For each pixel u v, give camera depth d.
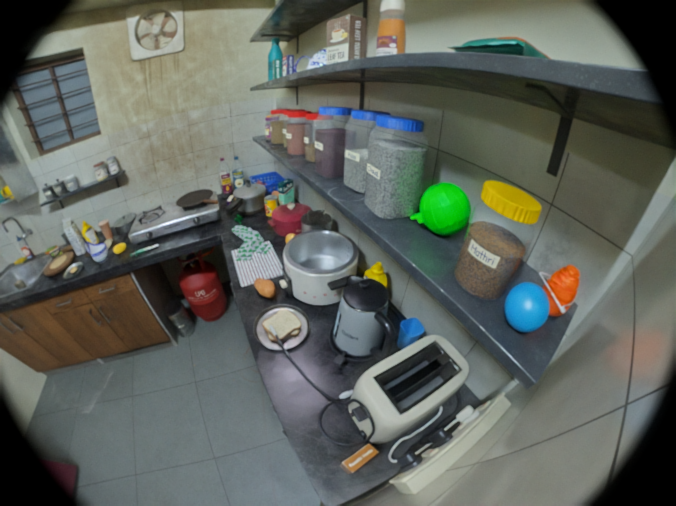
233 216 1.384
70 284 0.830
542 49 0.212
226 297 1.967
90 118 0.943
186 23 0.875
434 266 0.371
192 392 1.235
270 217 1.373
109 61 0.765
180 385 1.257
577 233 0.270
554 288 0.250
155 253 1.073
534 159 0.313
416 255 0.394
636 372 0.067
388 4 0.287
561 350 0.274
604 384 0.090
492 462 0.147
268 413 1.206
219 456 0.927
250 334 0.744
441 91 0.442
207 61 1.101
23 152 0.693
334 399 0.563
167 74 1.018
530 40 0.220
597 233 0.235
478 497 0.104
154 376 1.260
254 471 0.891
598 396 0.087
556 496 0.053
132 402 1.053
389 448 0.458
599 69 0.081
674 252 0.088
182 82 1.103
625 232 0.191
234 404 1.224
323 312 0.837
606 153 0.192
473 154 0.436
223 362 1.464
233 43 1.103
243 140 1.553
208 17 0.914
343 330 0.638
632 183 0.169
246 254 1.077
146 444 0.862
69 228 0.911
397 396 0.422
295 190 1.562
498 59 0.149
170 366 1.357
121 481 0.643
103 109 0.900
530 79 0.134
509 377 0.445
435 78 0.318
